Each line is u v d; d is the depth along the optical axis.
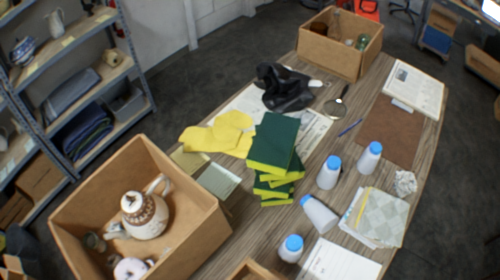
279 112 0.907
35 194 1.411
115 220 0.672
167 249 0.558
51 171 1.496
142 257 0.607
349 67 0.975
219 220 0.543
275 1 3.439
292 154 0.599
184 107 2.175
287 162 0.544
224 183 0.761
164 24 2.261
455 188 1.577
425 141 0.833
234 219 0.690
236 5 3.047
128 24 1.941
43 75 1.475
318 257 0.612
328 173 0.684
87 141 1.719
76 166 1.681
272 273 0.509
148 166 0.720
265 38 2.835
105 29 1.762
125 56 1.813
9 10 0.802
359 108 0.942
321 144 0.842
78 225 0.565
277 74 0.916
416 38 2.984
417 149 0.813
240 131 0.867
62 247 0.430
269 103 0.945
